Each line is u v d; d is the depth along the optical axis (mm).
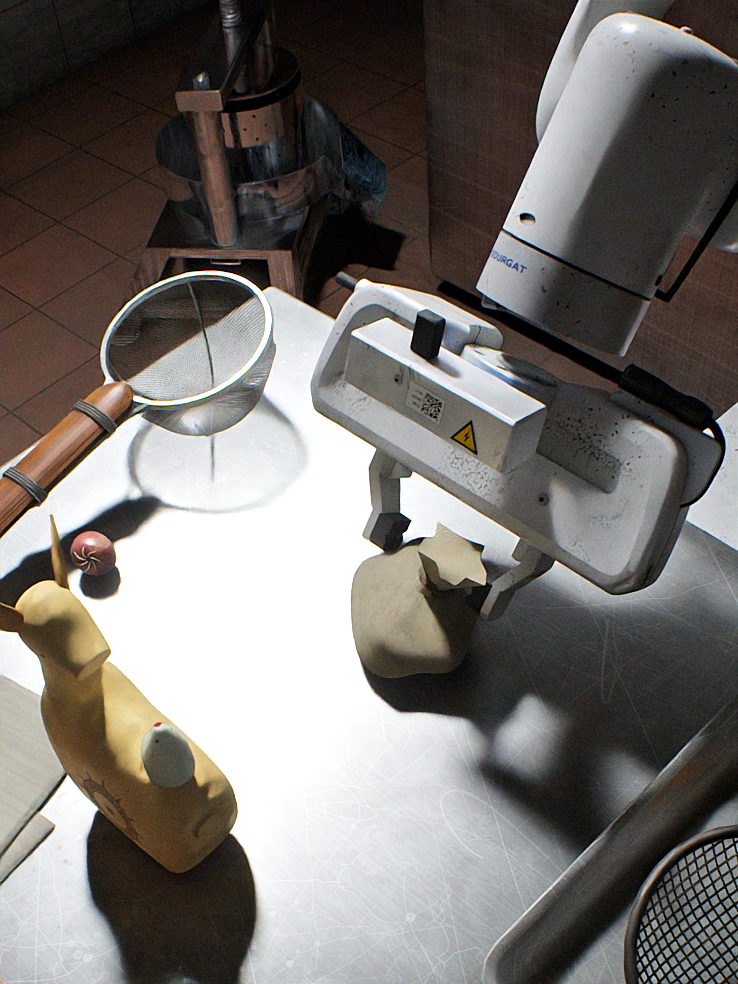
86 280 2152
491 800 560
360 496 675
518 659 604
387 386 507
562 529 539
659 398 514
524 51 1548
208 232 1885
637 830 528
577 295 498
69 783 586
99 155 2398
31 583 660
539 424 487
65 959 534
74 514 686
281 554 656
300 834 559
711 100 460
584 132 475
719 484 858
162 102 2501
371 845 553
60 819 575
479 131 1707
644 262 496
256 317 703
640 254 492
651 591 621
